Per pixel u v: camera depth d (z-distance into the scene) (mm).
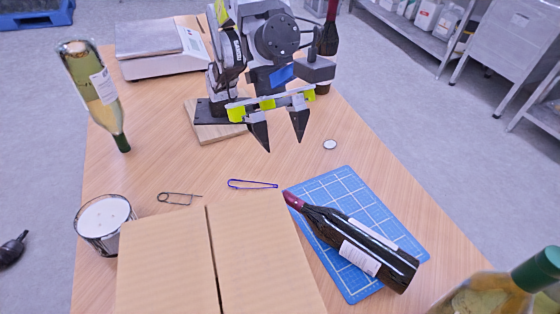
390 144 2172
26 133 2122
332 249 650
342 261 632
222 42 618
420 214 725
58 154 1995
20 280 1432
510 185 1941
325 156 850
